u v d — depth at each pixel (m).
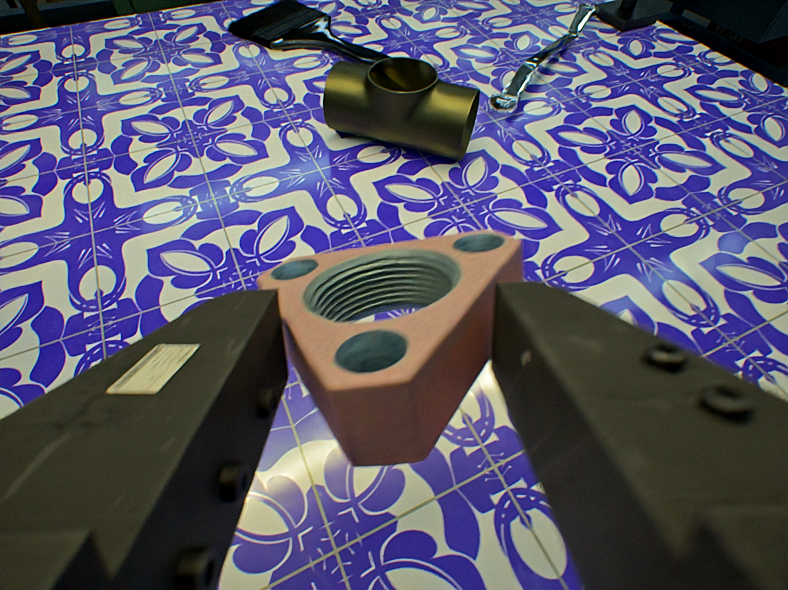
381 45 0.534
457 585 0.209
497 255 0.122
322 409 0.101
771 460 0.052
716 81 0.494
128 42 0.529
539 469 0.079
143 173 0.385
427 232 0.348
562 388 0.068
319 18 0.555
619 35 0.559
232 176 0.385
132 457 0.055
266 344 0.095
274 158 0.400
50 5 1.366
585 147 0.417
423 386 0.086
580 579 0.064
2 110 0.439
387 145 0.415
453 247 0.133
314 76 0.488
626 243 0.343
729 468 0.051
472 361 0.106
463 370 0.102
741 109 0.460
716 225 0.357
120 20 0.563
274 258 0.329
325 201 0.367
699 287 0.318
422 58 0.516
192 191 0.372
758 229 0.355
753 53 2.091
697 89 0.483
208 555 0.055
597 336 0.081
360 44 0.535
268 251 0.333
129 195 0.368
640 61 0.519
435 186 0.381
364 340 0.097
